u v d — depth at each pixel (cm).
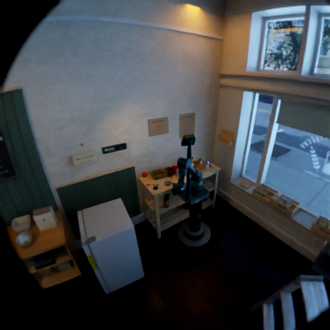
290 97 195.1
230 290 183.2
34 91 138.7
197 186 212.2
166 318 154.9
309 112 203.6
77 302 156.3
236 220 282.2
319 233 198.8
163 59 204.2
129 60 181.5
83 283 177.6
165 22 188.5
